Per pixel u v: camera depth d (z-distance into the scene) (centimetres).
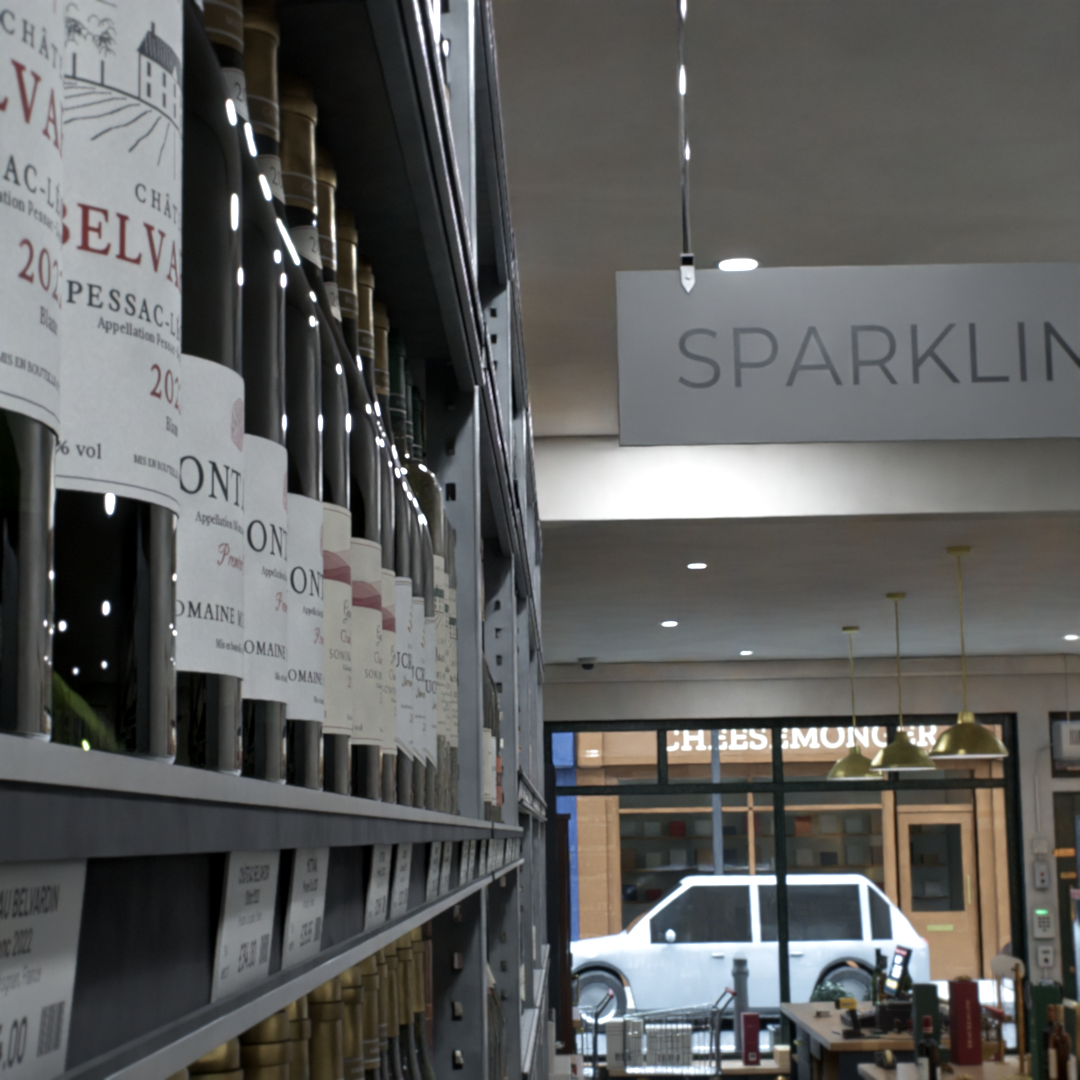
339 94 99.4
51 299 31.9
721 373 223.1
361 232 122.1
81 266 37.9
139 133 39.3
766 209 374.4
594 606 1019.7
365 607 83.4
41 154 31.6
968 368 222.9
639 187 360.4
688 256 224.5
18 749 20.7
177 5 41.3
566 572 886.0
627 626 1120.7
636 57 300.0
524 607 361.6
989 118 328.5
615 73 306.2
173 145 40.6
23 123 31.1
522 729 358.9
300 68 95.9
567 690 1363.8
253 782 36.3
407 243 124.5
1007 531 787.2
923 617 1101.4
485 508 238.7
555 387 519.9
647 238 391.3
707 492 580.8
